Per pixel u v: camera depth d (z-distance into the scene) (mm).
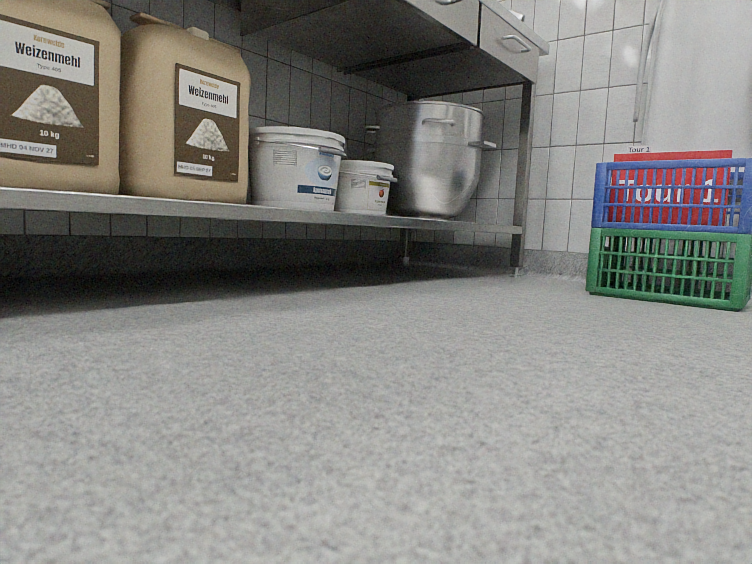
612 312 1174
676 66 1638
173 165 1091
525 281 1853
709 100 1576
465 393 533
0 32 830
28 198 701
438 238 2368
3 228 1194
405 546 269
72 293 1061
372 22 1406
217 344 689
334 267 2055
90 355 602
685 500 328
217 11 1561
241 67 1216
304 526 283
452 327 896
